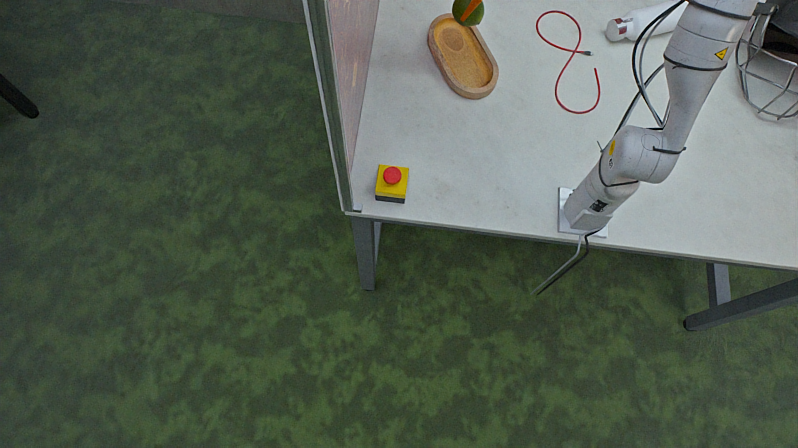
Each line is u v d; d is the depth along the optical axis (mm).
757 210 1275
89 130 2202
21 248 2023
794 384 1952
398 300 2006
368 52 1330
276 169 2172
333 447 1824
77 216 2074
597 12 1462
